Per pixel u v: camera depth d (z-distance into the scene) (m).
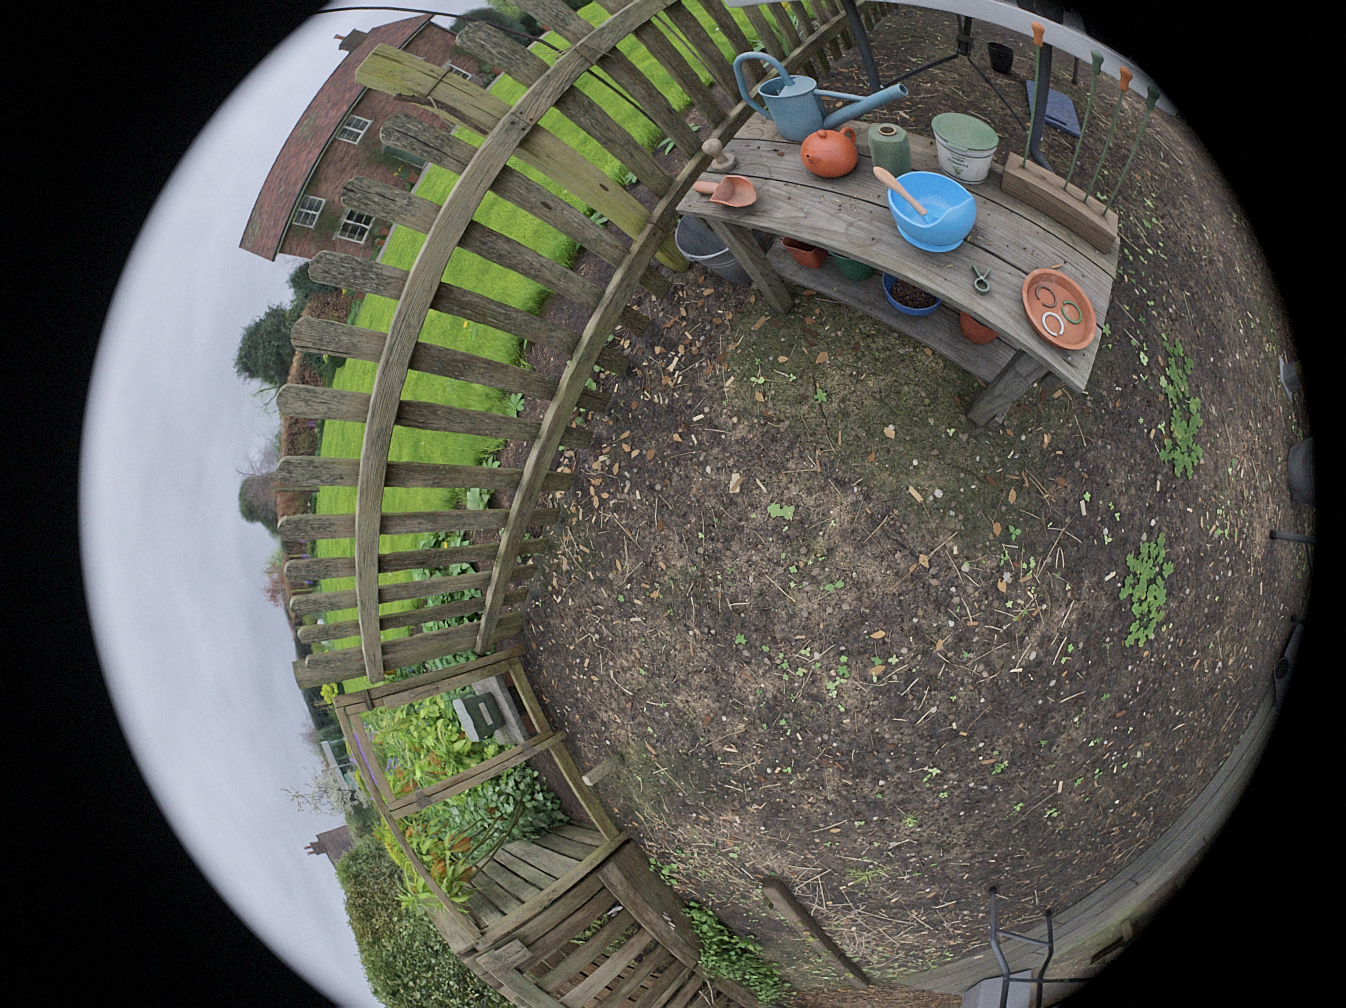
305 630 0.573
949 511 0.701
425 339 2.280
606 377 1.199
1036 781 0.484
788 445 0.894
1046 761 0.483
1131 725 0.328
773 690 0.911
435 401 2.043
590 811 1.197
